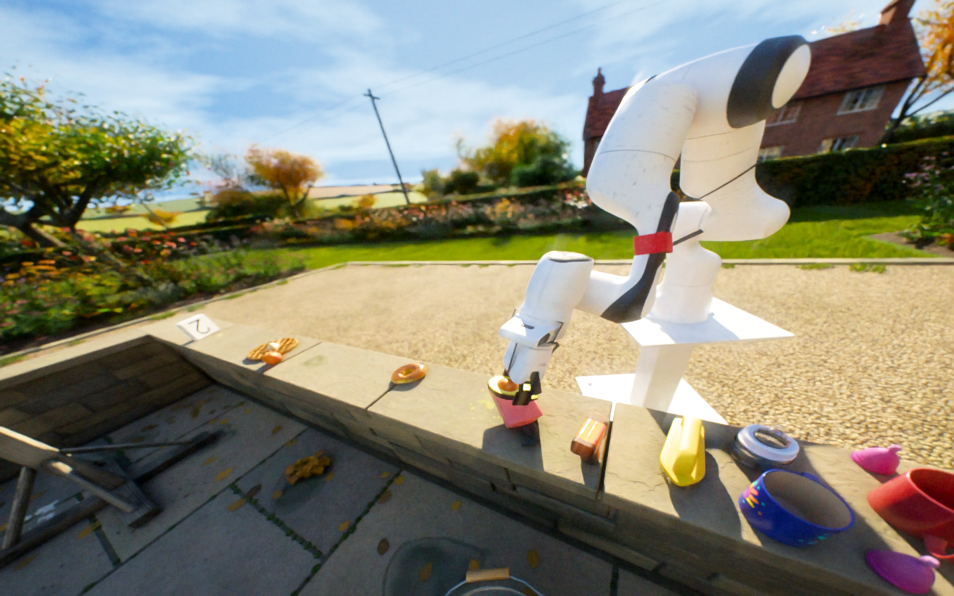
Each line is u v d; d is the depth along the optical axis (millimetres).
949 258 2055
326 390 811
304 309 2791
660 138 334
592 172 390
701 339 650
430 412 676
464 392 731
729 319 722
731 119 351
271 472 1091
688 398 1087
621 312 409
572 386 1245
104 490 947
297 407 1235
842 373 1130
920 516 341
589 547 748
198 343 1274
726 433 528
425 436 645
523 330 396
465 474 804
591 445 407
